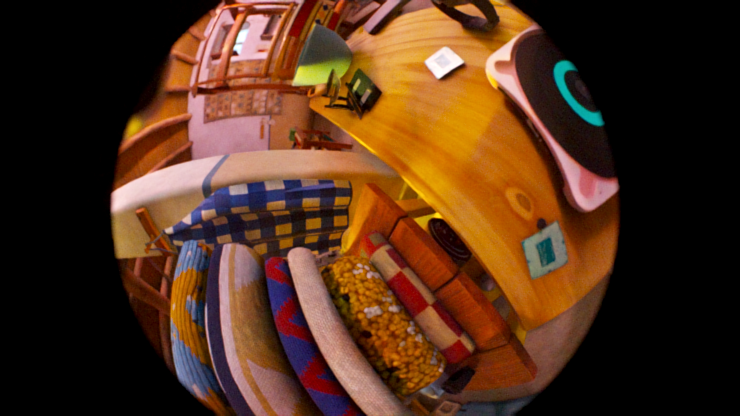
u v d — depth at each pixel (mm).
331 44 150
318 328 99
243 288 102
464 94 84
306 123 2490
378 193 291
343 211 511
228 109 1349
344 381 60
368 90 189
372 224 309
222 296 78
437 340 126
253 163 364
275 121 2110
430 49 85
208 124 1239
